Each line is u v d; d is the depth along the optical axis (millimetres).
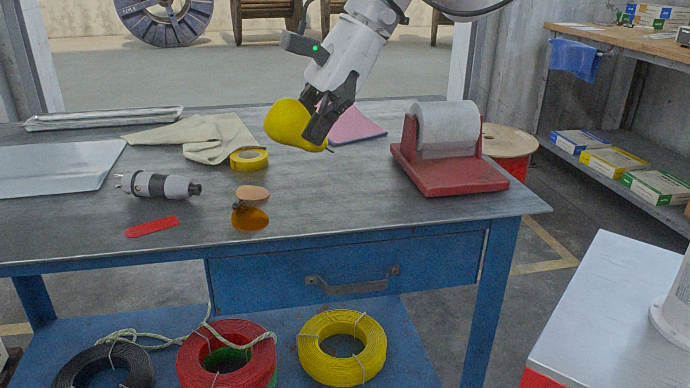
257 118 1030
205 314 1277
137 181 663
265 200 680
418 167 738
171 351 1152
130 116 1034
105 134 935
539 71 2739
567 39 2391
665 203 1964
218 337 1064
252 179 745
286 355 1147
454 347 1503
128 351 1084
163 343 1176
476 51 2641
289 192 704
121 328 1221
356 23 589
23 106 2366
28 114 2389
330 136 911
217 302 666
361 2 586
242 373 971
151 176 666
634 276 716
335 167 790
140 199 680
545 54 2696
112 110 1034
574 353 573
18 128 972
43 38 2390
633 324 619
